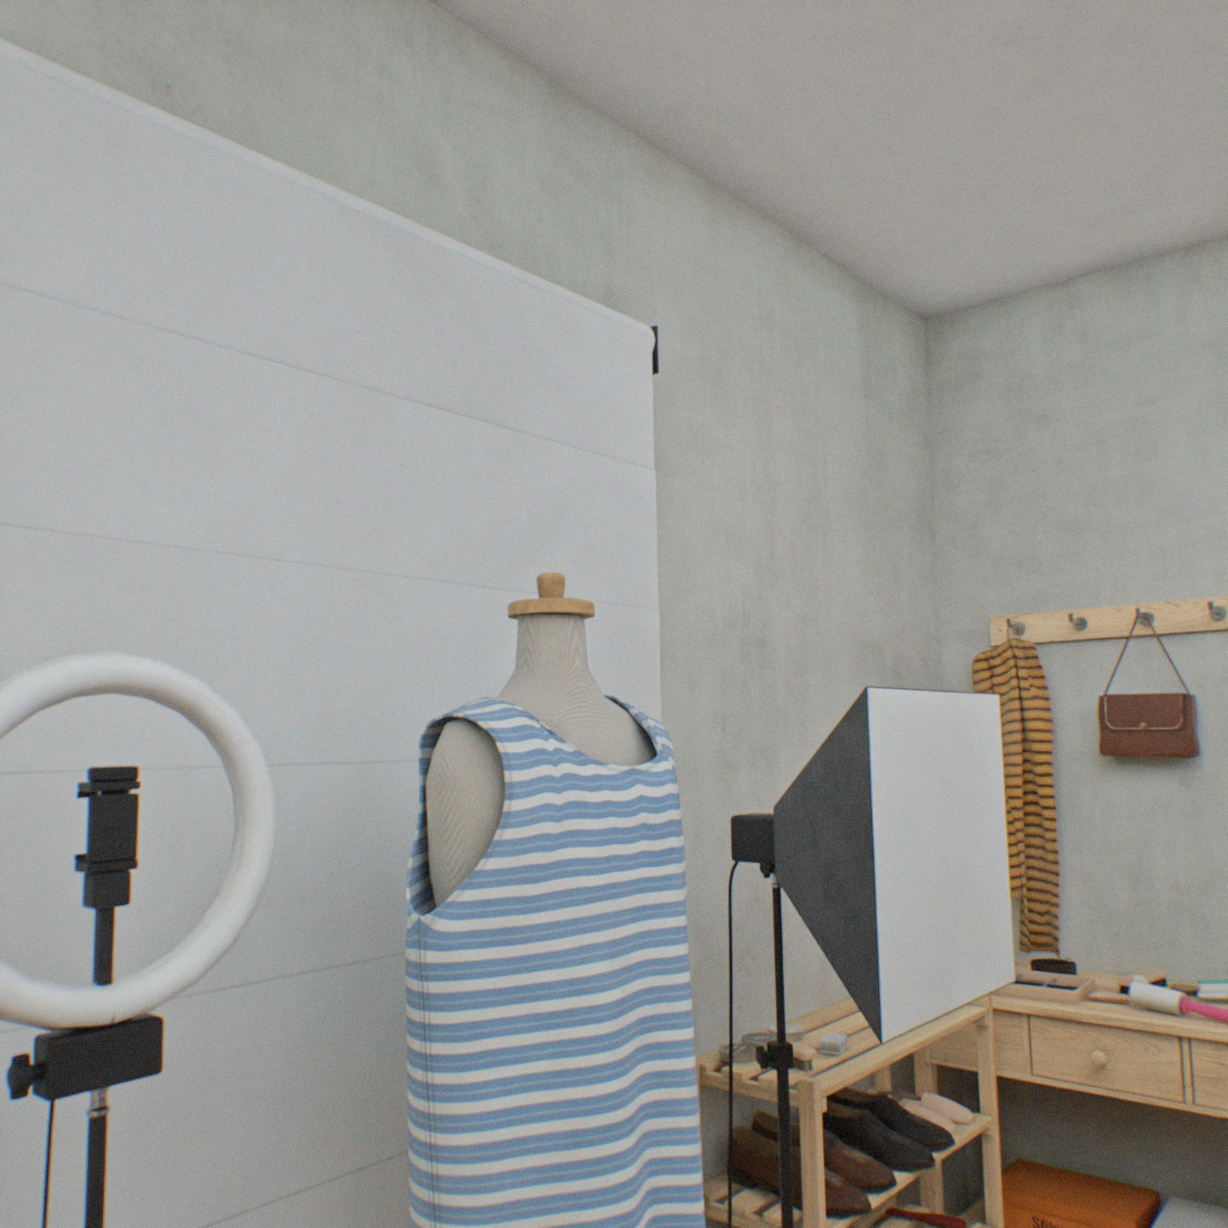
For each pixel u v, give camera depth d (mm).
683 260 2285
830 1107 2281
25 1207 1063
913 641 2965
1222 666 2627
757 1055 1588
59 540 1145
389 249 1524
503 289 1691
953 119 2162
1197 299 2725
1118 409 2828
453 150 1804
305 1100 1304
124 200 1235
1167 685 2703
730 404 2375
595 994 1077
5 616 1098
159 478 1236
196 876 1226
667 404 2199
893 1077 2672
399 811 1448
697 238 2332
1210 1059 2207
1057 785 2857
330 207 1453
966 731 1538
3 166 1138
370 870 1405
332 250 1450
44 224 1165
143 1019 865
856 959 1338
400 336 1526
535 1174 1042
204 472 1279
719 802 2218
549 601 1201
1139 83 2052
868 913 1311
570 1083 1057
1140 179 2408
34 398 1139
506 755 1086
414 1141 1068
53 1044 809
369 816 1411
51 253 1168
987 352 3069
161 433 1242
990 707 1612
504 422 1668
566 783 1112
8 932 1074
